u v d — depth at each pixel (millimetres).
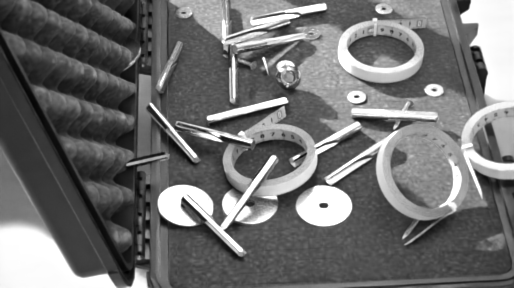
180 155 1184
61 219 991
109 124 1097
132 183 1117
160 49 1300
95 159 1024
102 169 1061
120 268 1031
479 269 1074
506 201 1123
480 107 1217
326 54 1292
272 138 1189
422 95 1242
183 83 1261
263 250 1094
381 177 1099
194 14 1345
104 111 1097
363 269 1076
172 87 1257
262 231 1110
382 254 1088
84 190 969
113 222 1087
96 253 1018
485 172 1148
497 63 1468
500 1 1557
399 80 1258
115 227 1056
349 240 1101
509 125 1388
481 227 1110
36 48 929
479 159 1149
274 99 1241
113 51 1173
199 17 1341
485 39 1502
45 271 1241
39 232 1280
